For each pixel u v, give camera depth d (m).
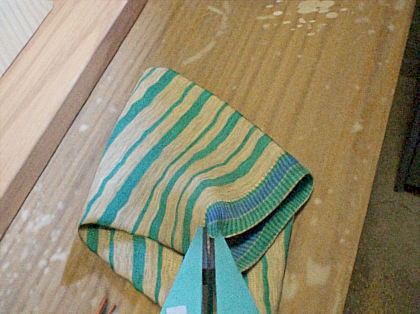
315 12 0.297
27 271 0.237
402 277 1.087
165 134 0.259
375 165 0.235
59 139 0.273
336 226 0.220
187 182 0.222
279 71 0.276
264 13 0.305
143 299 0.218
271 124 0.257
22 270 0.237
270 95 0.268
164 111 0.265
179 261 0.220
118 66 0.302
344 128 0.247
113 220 0.233
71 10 0.310
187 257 0.171
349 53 0.274
